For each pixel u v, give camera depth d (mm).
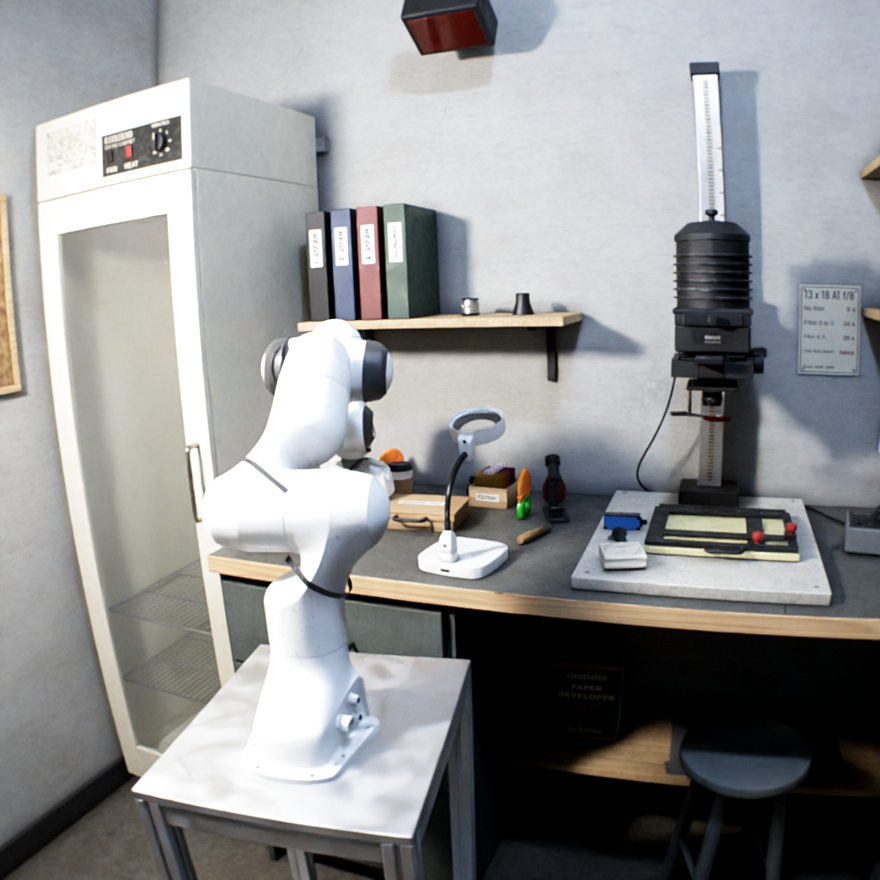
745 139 1556
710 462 1641
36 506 1781
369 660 1242
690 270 1320
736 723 1443
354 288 1749
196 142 1465
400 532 1646
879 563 1286
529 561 1441
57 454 1848
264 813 842
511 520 1697
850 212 1504
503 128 1756
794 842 1661
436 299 1872
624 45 1603
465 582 1353
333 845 828
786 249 1579
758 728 1414
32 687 1746
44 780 1755
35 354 1760
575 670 1732
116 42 1893
